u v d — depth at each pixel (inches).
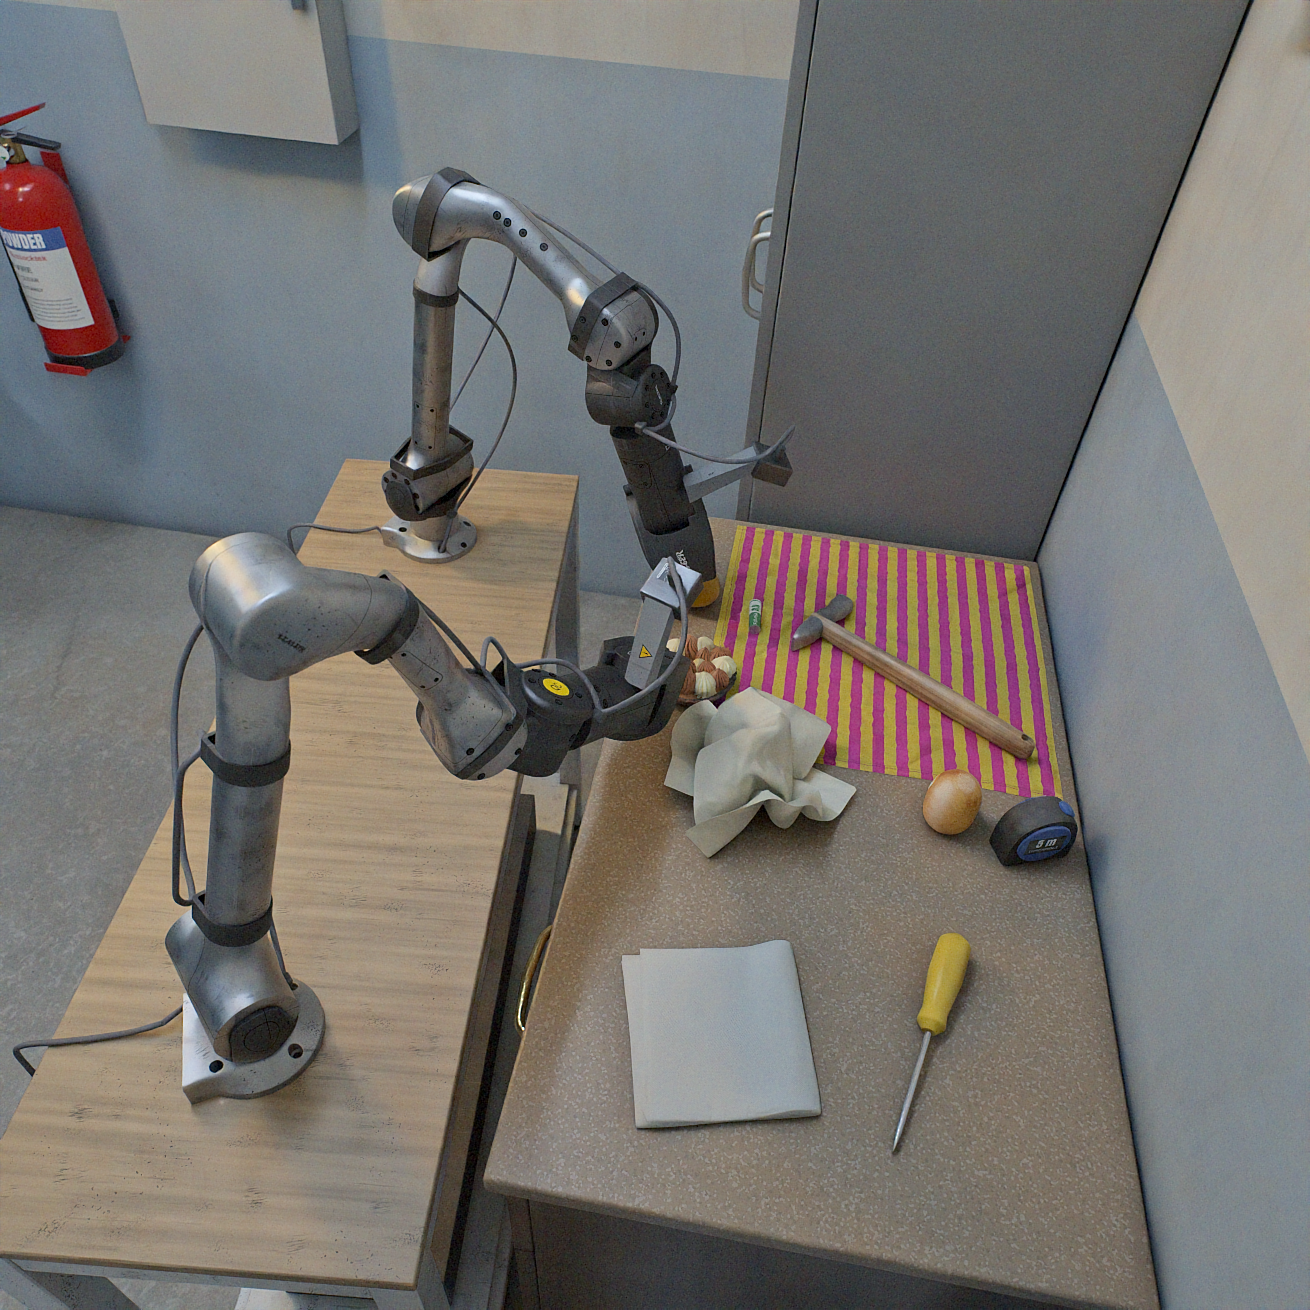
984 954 36.47
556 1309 39.78
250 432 95.10
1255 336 32.42
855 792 41.53
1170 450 38.03
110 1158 31.37
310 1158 31.65
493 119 72.62
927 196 42.84
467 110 72.50
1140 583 39.02
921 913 37.57
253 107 70.70
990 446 50.20
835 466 52.41
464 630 49.23
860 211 43.70
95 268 82.96
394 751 43.58
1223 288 35.45
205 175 78.93
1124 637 39.83
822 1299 33.52
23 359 93.70
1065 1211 30.40
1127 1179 31.15
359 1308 51.65
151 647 93.02
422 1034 34.68
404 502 49.78
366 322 85.30
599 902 37.23
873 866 38.96
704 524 45.15
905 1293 31.77
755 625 47.65
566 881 37.83
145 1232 29.96
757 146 70.96
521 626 49.64
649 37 67.49
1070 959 36.50
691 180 73.23
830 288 46.17
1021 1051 33.93
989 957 36.40
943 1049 33.84
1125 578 40.70
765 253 75.91
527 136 73.03
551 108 71.49
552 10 67.35
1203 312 36.89
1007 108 40.15
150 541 103.94
